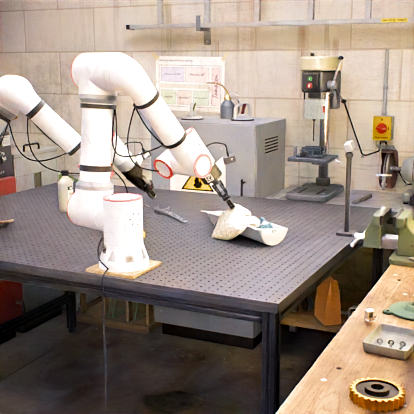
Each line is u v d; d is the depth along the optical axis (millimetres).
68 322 3784
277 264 2159
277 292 1899
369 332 1484
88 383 3191
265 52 3663
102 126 2110
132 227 2049
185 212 2901
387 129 3400
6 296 3563
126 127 4103
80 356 3483
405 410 1154
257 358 3453
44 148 3803
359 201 3207
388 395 1171
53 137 2463
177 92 3915
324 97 3396
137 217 2057
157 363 3399
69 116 4261
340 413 1144
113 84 2025
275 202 3099
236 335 3521
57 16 4163
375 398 1153
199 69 3832
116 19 3998
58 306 3649
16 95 2383
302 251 2305
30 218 2800
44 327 3864
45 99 4313
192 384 3178
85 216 2123
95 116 2100
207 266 2141
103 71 2020
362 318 1564
